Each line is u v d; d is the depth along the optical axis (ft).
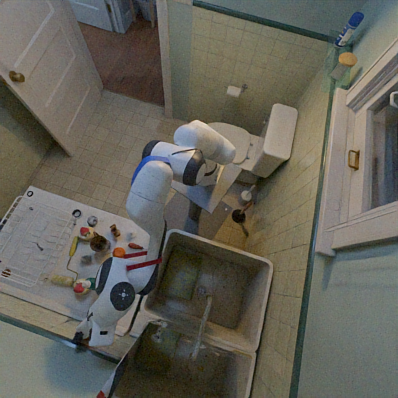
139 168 2.187
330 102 3.873
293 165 4.779
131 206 2.086
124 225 4.006
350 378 1.832
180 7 4.838
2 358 1.842
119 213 6.979
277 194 5.270
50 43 5.559
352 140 3.043
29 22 4.896
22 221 3.930
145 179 2.063
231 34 4.984
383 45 2.899
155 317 3.528
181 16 4.998
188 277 4.674
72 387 1.777
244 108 6.816
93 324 2.093
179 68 6.273
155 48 9.532
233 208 7.235
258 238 5.635
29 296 3.347
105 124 8.073
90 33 9.637
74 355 2.277
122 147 7.785
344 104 3.259
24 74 4.993
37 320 2.752
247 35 4.897
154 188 2.062
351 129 3.108
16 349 2.035
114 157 7.636
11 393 1.508
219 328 4.159
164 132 8.086
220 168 4.401
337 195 2.743
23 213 3.979
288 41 4.746
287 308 3.116
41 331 2.482
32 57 5.104
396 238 1.781
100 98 8.463
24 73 4.988
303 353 2.507
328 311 2.328
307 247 3.118
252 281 4.465
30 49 5.011
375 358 1.680
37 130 6.927
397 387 1.474
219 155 3.097
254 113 6.870
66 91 6.478
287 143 5.189
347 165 2.901
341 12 4.072
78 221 3.984
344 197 2.739
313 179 3.626
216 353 2.091
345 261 2.317
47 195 4.117
